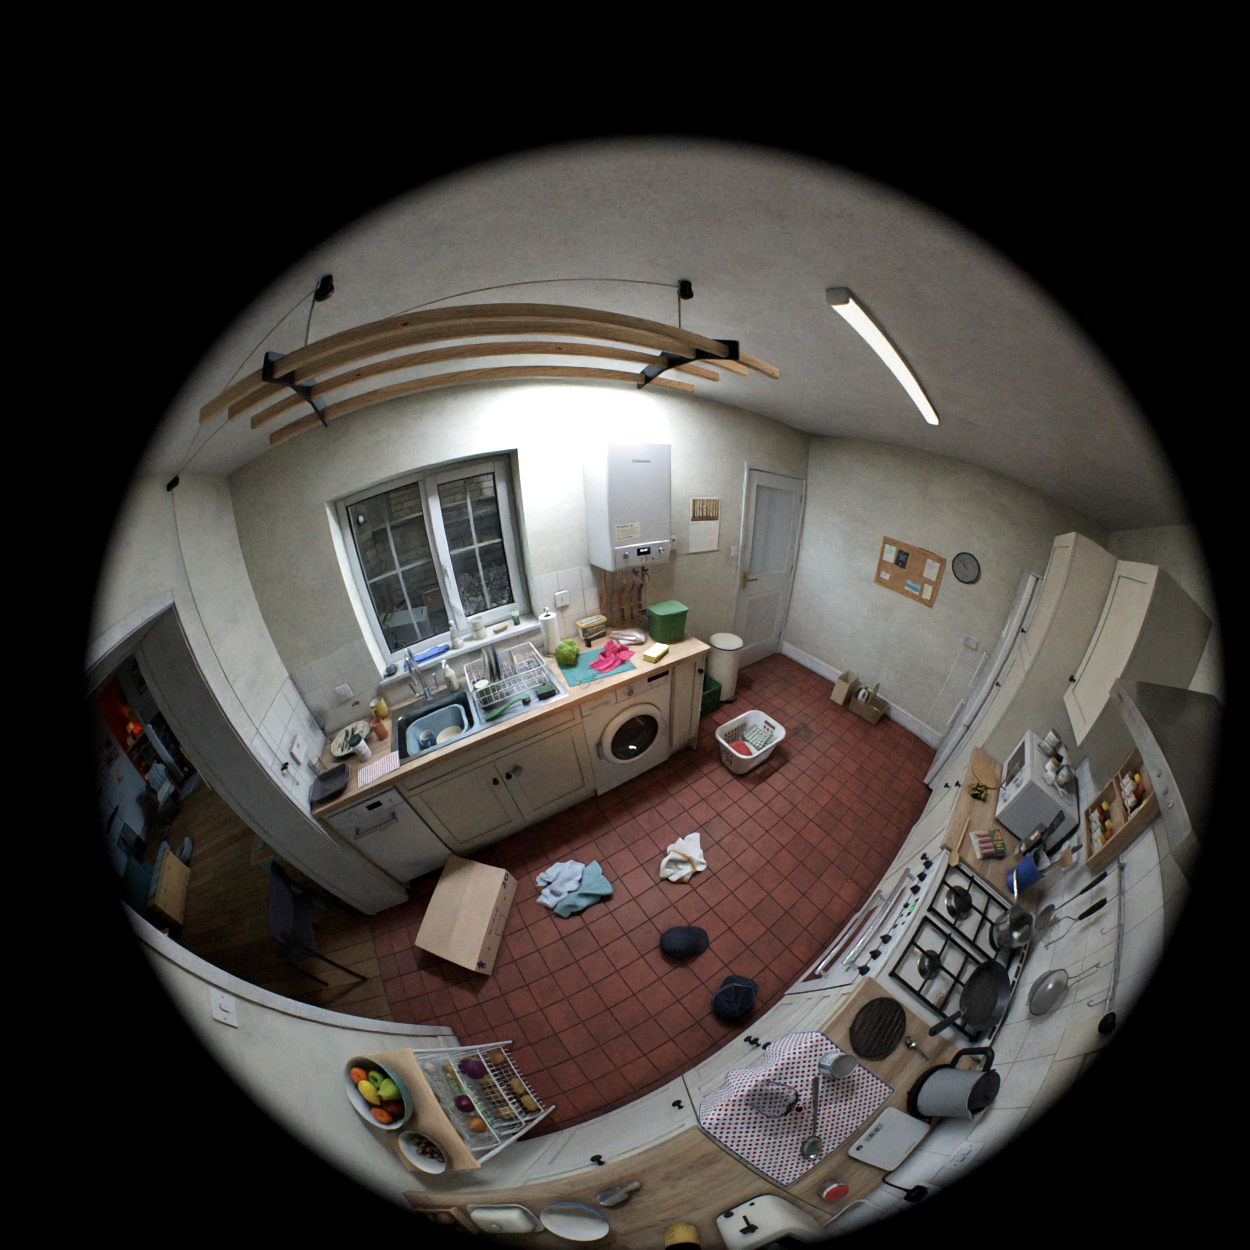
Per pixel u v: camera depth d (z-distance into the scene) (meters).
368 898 1.171
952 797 1.133
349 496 0.916
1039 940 0.320
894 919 0.750
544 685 1.548
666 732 2.037
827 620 2.992
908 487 1.724
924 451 1.437
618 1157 0.212
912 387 0.563
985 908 0.556
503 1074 0.690
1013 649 1.163
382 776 1.076
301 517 0.700
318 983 0.683
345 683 1.220
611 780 2.113
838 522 2.428
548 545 1.608
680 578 2.280
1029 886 0.485
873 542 2.236
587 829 1.925
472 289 0.237
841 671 3.069
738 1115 0.282
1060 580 0.571
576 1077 0.748
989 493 1.169
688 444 1.693
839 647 2.989
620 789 2.183
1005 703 1.039
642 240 0.174
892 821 1.828
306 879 1.223
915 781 2.079
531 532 1.511
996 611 1.513
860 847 1.713
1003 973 0.323
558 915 1.466
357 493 0.938
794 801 2.057
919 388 0.565
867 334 0.363
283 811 0.708
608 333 0.365
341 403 0.257
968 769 1.064
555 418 1.204
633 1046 0.910
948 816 1.011
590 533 1.656
